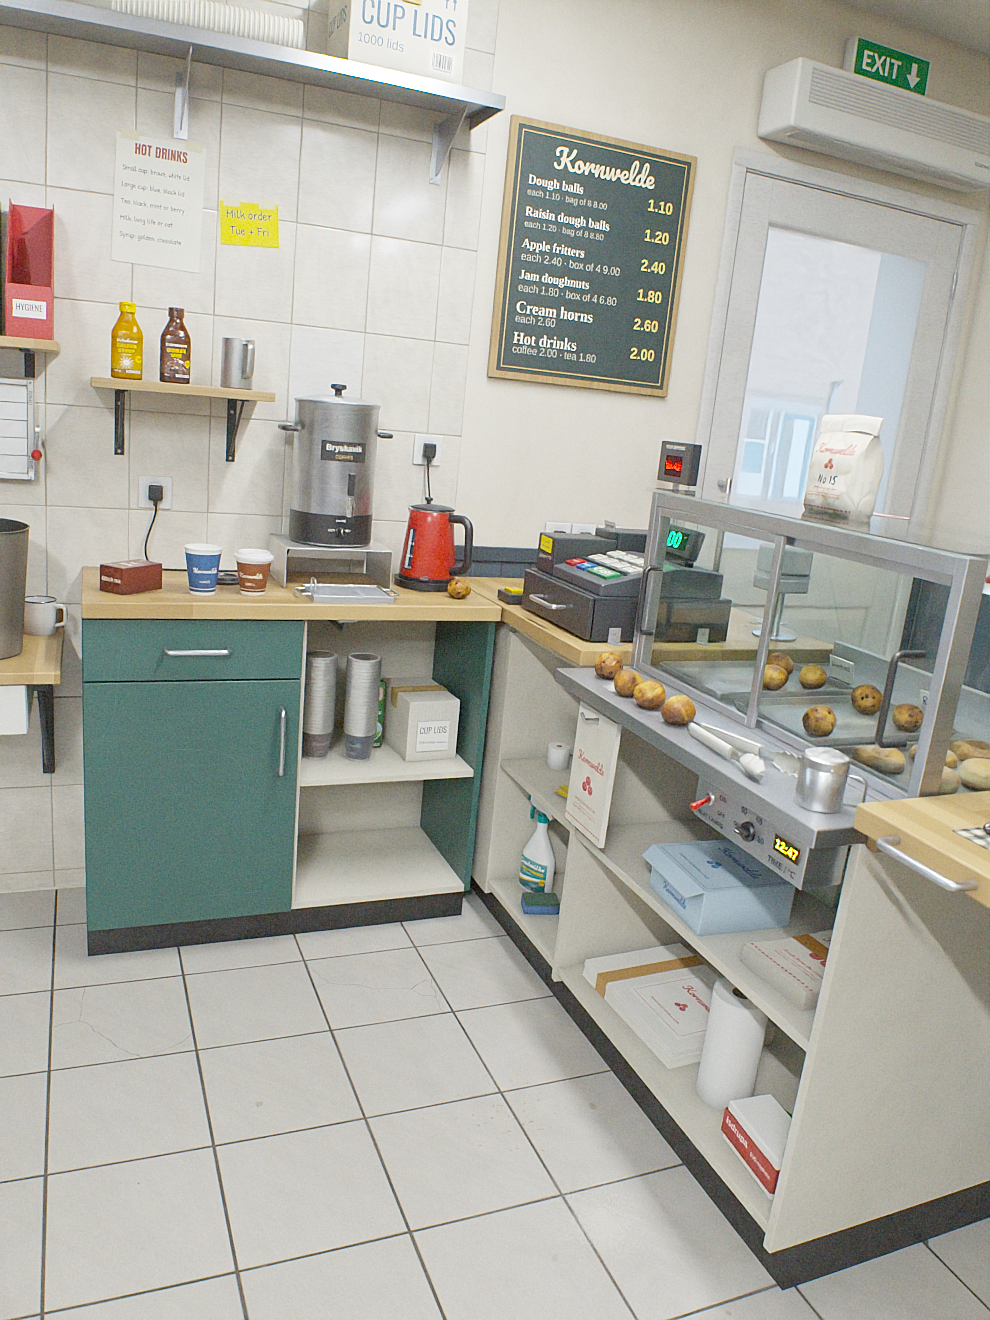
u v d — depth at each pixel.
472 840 2.676
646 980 2.206
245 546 2.645
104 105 2.240
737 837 1.530
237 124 2.359
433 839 2.940
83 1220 1.622
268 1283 1.542
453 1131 1.928
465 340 2.723
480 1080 2.088
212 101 2.326
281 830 2.431
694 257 2.920
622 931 2.349
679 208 2.838
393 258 2.589
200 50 2.203
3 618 2.132
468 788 2.667
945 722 1.388
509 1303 1.551
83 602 2.100
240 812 2.377
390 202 2.547
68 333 2.343
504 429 2.838
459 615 2.447
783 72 2.761
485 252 2.678
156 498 2.493
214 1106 1.928
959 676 1.374
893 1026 1.532
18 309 2.062
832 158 3.009
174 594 2.260
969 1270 1.686
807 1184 1.560
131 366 2.243
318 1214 1.692
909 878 1.449
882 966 1.480
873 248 3.170
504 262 2.685
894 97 2.839
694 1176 1.861
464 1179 1.806
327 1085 2.024
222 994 2.297
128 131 2.272
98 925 2.316
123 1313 1.460
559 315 2.787
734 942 1.777
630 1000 2.122
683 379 3.017
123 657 2.174
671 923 1.854
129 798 2.263
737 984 1.664
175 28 2.049
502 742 2.603
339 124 2.448
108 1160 1.759
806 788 1.416
